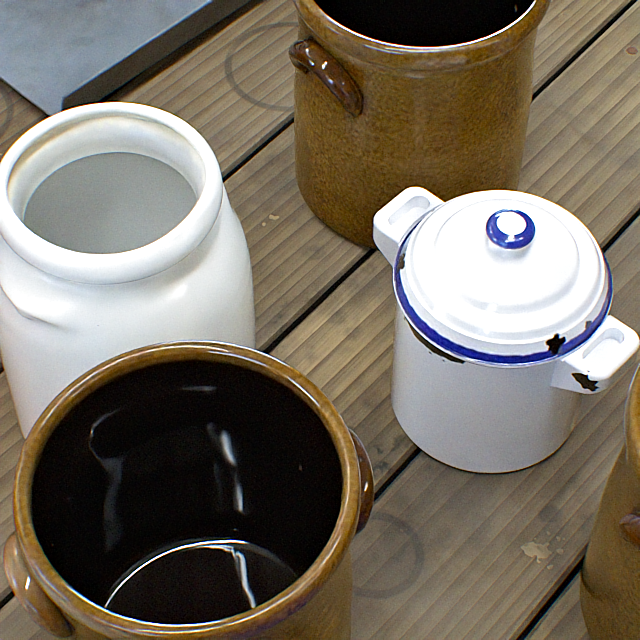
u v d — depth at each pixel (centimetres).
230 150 126.6
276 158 126.0
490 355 96.0
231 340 99.3
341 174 114.4
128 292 92.7
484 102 108.1
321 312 116.3
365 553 103.7
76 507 91.6
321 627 85.0
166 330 94.0
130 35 132.8
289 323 115.8
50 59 130.8
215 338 97.3
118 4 135.3
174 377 88.6
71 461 87.8
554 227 99.0
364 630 100.2
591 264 98.5
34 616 81.3
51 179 102.6
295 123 118.3
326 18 103.9
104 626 76.8
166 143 98.1
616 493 90.2
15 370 99.7
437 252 98.3
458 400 100.8
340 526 80.0
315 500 93.0
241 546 102.9
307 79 111.6
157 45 128.7
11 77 129.3
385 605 101.3
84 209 107.3
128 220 109.3
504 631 100.2
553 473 107.6
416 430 107.0
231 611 100.0
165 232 109.9
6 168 94.0
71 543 93.2
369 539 104.4
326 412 84.4
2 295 95.6
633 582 89.4
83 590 98.1
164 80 131.6
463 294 96.4
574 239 99.5
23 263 94.1
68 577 94.1
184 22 129.4
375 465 108.0
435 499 106.3
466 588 102.1
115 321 92.9
